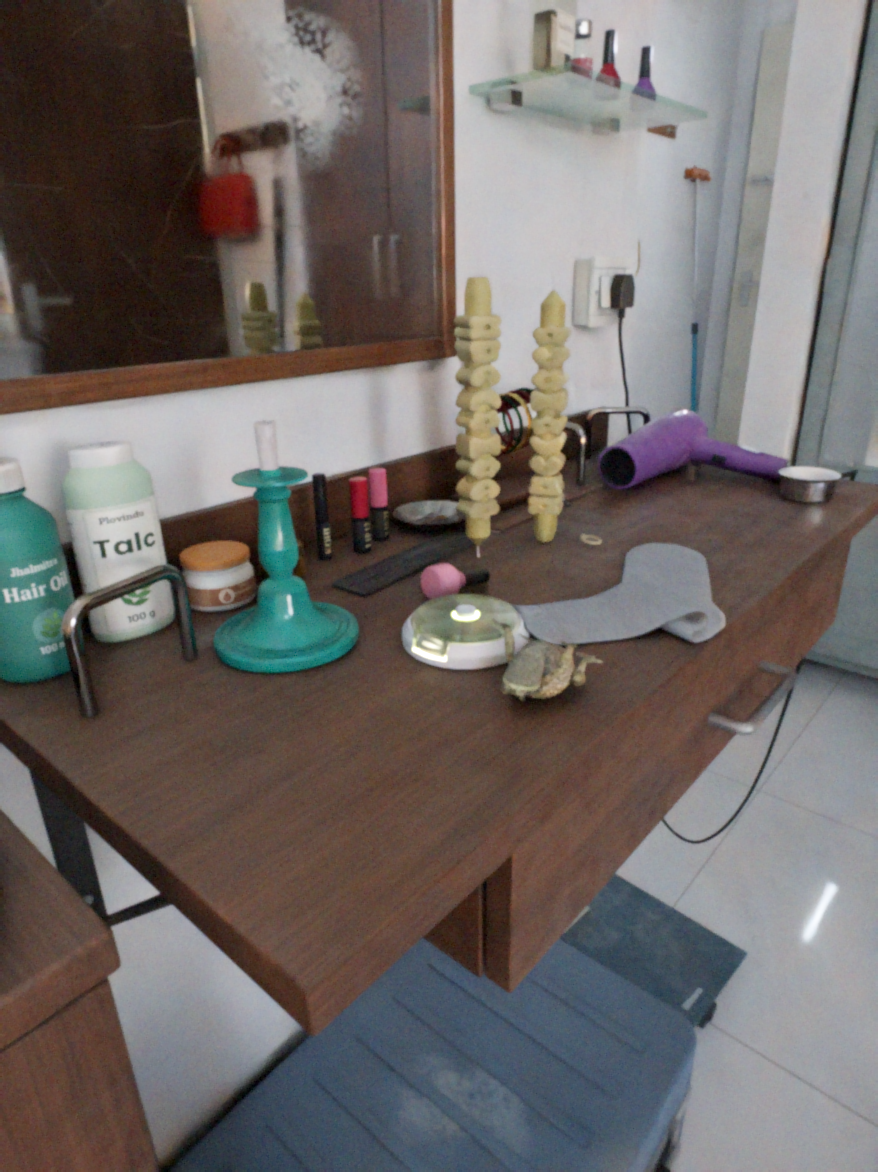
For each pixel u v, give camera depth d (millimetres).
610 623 540
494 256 847
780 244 1718
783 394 1811
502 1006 929
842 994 1150
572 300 987
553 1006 930
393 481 788
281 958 280
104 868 652
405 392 792
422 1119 807
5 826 352
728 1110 993
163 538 601
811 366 1843
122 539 509
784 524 758
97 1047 307
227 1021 818
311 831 345
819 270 1714
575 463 1026
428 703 448
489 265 845
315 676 482
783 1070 1042
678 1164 934
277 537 490
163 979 734
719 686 571
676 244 3482
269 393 663
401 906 303
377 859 328
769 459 901
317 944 286
